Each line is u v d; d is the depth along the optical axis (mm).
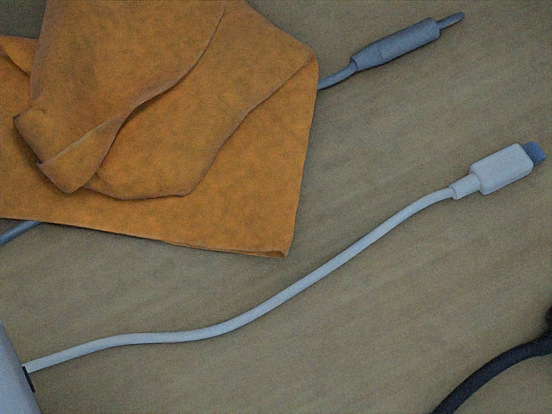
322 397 437
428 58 501
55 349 443
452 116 489
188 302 452
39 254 460
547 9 512
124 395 436
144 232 461
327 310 451
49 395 436
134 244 462
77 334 446
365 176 476
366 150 481
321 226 467
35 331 446
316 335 447
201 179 470
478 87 495
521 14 511
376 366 442
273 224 460
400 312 451
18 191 467
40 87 447
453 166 479
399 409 435
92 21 468
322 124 486
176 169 458
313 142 483
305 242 463
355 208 470
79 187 467
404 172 477
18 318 448
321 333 447
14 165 471
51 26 467
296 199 466
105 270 457
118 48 473
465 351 445
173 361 442
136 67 473
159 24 483
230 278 457
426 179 476
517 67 499
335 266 456
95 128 443
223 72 468
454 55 502
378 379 440
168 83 461
